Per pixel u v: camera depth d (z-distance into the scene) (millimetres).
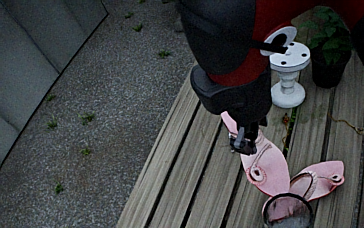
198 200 710
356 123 641
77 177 2017
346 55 629
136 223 746
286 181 521
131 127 2029
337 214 579
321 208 596
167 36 2398
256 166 523
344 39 561
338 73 650
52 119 2461
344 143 633
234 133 550
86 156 2073
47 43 2500
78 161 2083
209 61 269
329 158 633
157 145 829
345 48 597
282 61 605
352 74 700
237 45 236
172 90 2047
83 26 2819
